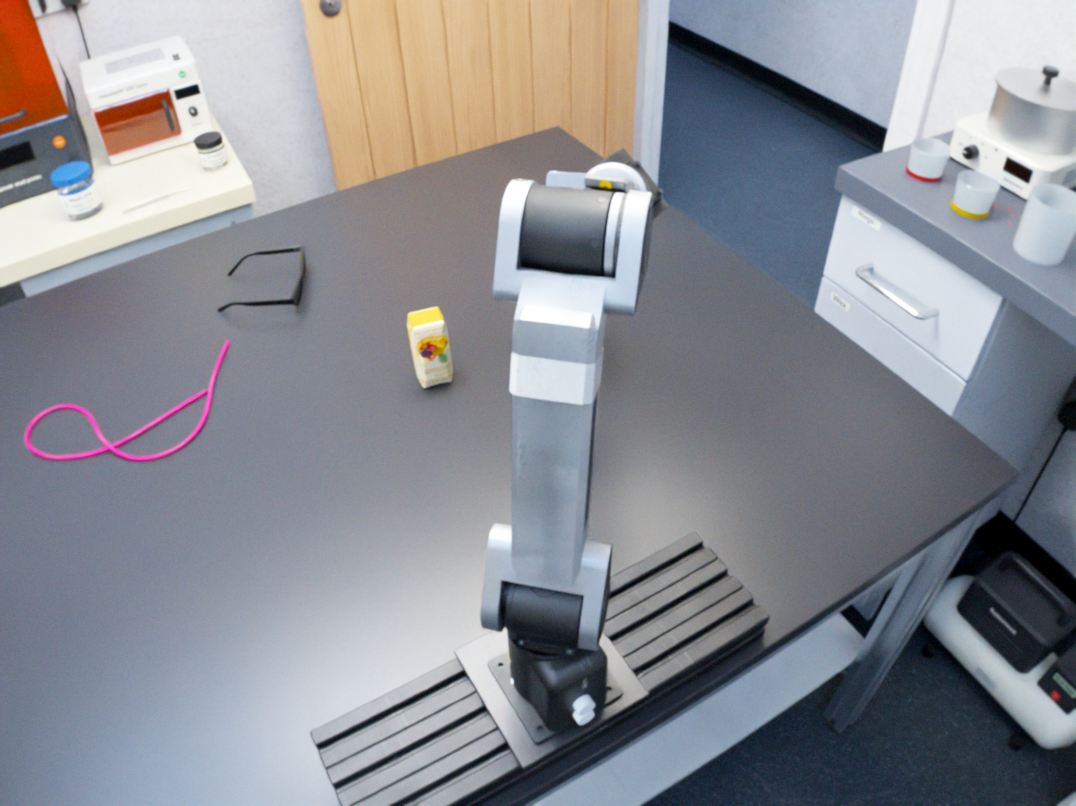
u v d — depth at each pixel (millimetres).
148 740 706
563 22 2034
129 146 1509
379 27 1805
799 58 3232
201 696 740
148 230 1378
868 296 1191
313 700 738
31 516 904
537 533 563
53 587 831
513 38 1993
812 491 902
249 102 1910
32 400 1053
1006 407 1235
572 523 552
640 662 716
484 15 1915
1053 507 1512
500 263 502
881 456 936
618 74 2213
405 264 1252
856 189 1114
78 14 1565
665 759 1172
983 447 939
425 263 1252
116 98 1434
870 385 1025
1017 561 1301
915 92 1445
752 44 3444
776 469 928
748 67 3522
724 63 3652
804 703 1462
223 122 1907
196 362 1099
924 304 1096
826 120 3224
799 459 938
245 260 1279
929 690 1462
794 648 1297
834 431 968
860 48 2929
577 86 2180
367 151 1981
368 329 1138
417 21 1841
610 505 899
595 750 697
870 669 1238
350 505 909
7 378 1090
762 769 1375
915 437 956
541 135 1563
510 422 997
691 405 1009
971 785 1321
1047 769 1325
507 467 944
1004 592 1310
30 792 664
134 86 1438
